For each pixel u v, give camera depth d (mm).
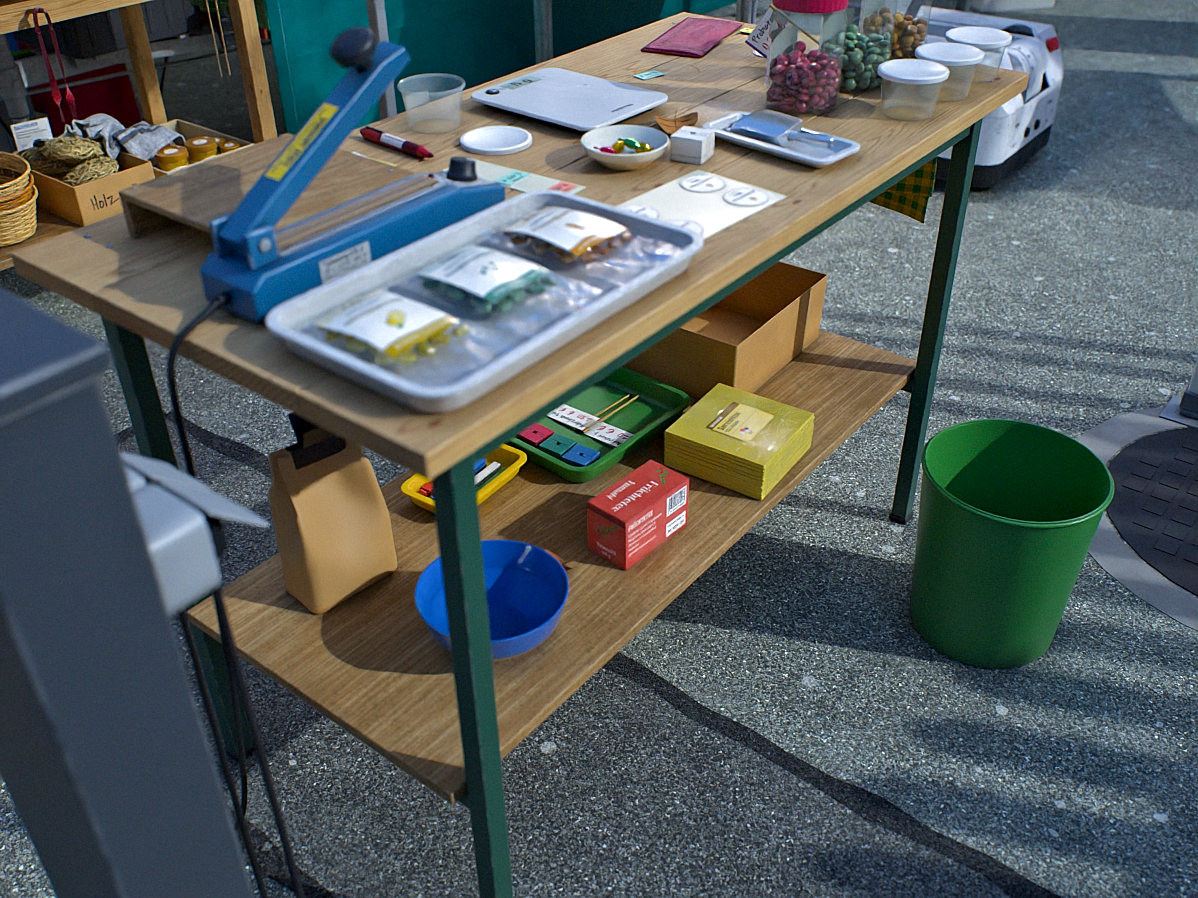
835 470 2169
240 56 2576
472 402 915
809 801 1539
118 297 1076
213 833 908
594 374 1073
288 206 1026
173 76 4327
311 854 1479
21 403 644
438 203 1143
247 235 990
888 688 1708
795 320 1867
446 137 1431
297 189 1028
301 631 1391
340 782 1574
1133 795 1542
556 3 3914
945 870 1449
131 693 791
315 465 1367
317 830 1509
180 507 813
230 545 2003
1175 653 1761
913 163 1508
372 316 963
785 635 1803
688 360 1789
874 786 1559
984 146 3140
